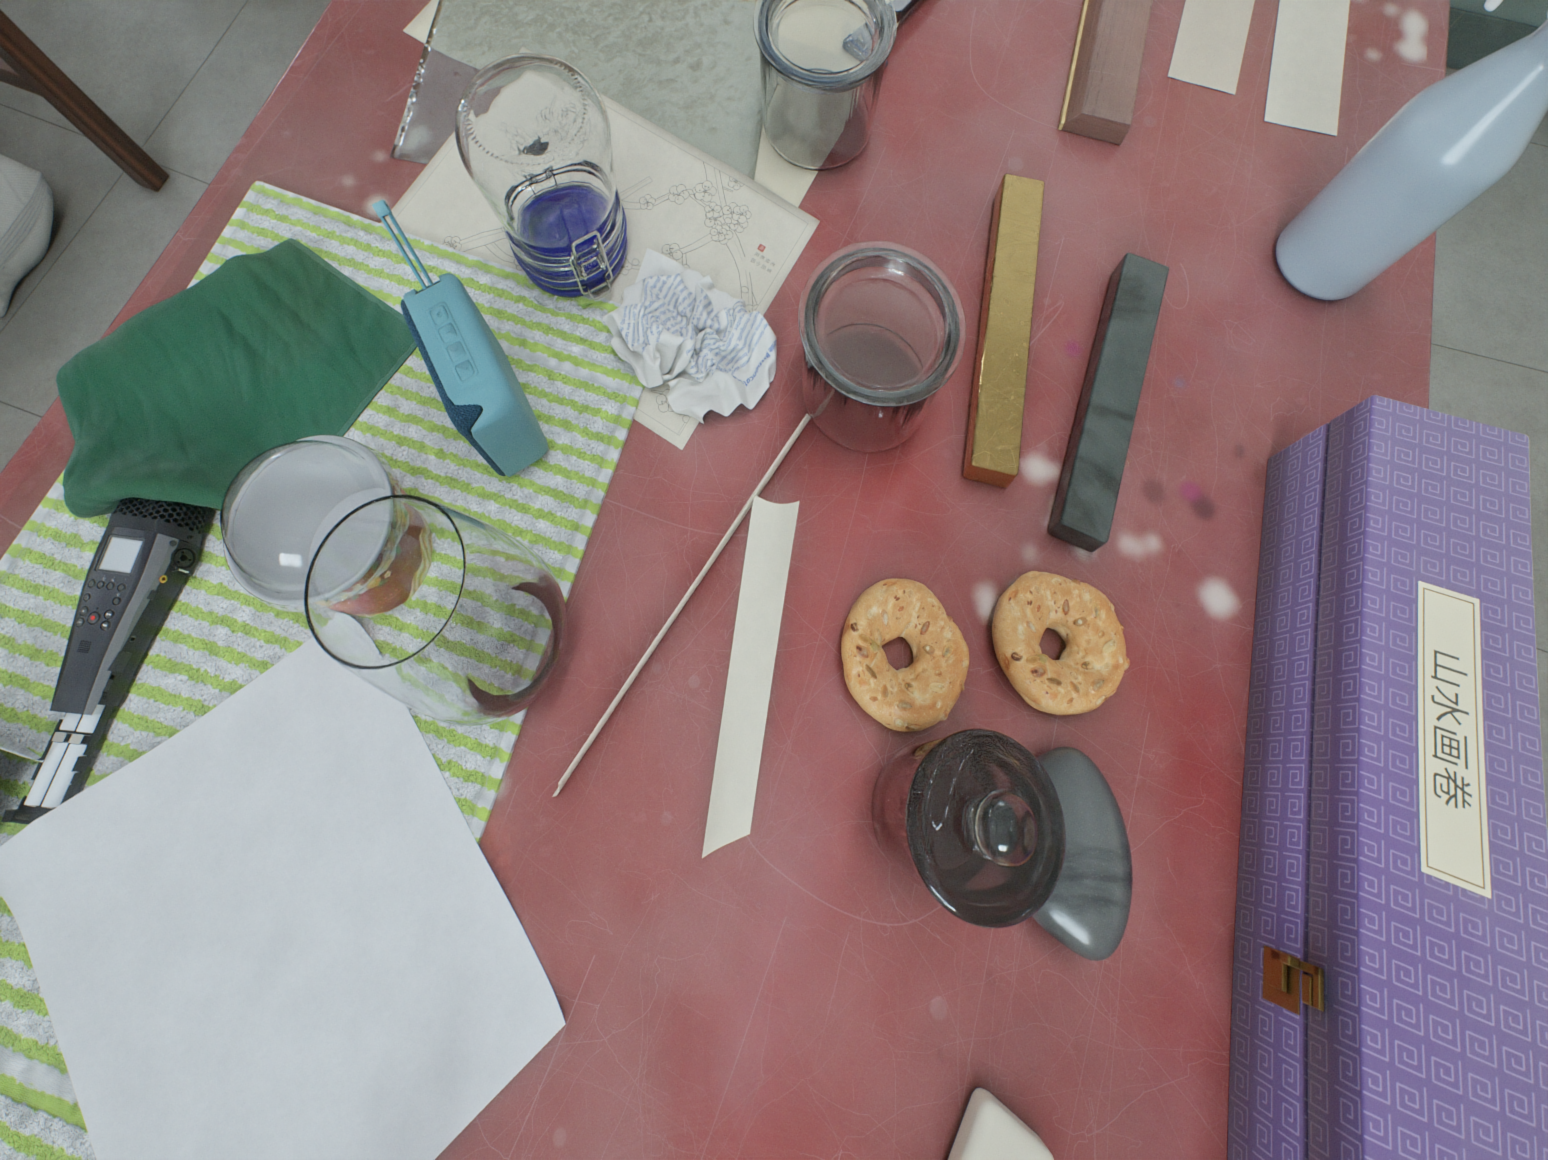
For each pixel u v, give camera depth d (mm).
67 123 1515
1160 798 383
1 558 411
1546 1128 279
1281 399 459
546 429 438
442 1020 343
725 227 491
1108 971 357
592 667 398
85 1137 328
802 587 415
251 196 486
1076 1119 338
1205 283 486
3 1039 339
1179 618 414
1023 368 438
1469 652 333
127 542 382
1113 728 394
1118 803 381
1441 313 1443
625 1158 330
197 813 367
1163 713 397
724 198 498
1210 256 493
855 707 394
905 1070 342
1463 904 302
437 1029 342
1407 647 334
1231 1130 337
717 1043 344
